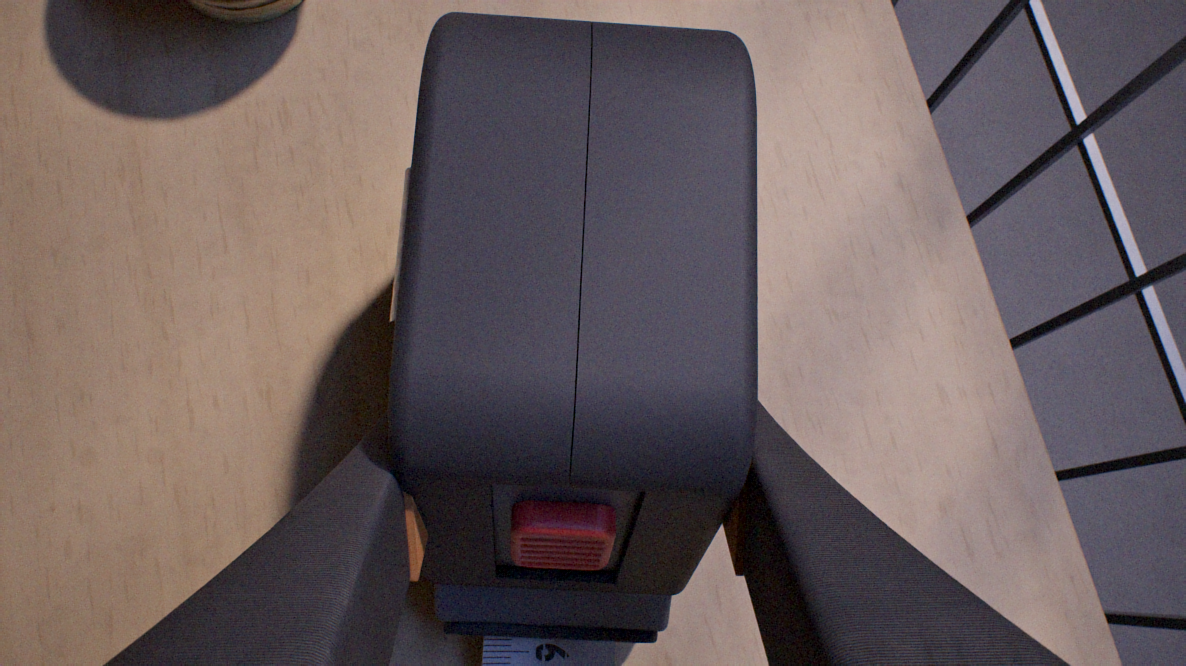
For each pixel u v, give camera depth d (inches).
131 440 7.34
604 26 5.04
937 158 8.32
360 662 3.65
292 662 3.19
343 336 7.64
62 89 8.08
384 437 4.81
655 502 4.59
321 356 7.59
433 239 4.42
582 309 4.37
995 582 7.39
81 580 7.06
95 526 7.16
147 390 7.45
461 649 7.06
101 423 7.36
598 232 4.47
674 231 4.49
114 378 7.46
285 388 7.51
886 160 8.29
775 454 4.58
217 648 3.25
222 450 7.36
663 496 4.52
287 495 7.29
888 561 3.71
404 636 7.07
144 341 7.55
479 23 4.93
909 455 7.62
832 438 7.62
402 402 4.25
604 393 4.28
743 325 4.39
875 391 7.74
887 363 7.81
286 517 4.08
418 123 4.62
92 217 7.80
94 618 6.99
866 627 3.32
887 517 7.48
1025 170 12.49
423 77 4.70
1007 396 7.79
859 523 3.97
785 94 8.41
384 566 4.13
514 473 4.40
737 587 7.28
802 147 8.29
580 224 4.48
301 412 7.46
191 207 7.86
